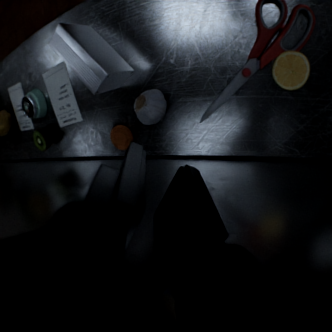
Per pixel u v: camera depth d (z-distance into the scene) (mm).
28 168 403
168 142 307
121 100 289
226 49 211
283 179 227
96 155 367
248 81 225
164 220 73
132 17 212
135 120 302
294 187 210
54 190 282
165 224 70
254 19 180
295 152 255
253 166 264
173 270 53
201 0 182
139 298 124
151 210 212
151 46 231
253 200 202
